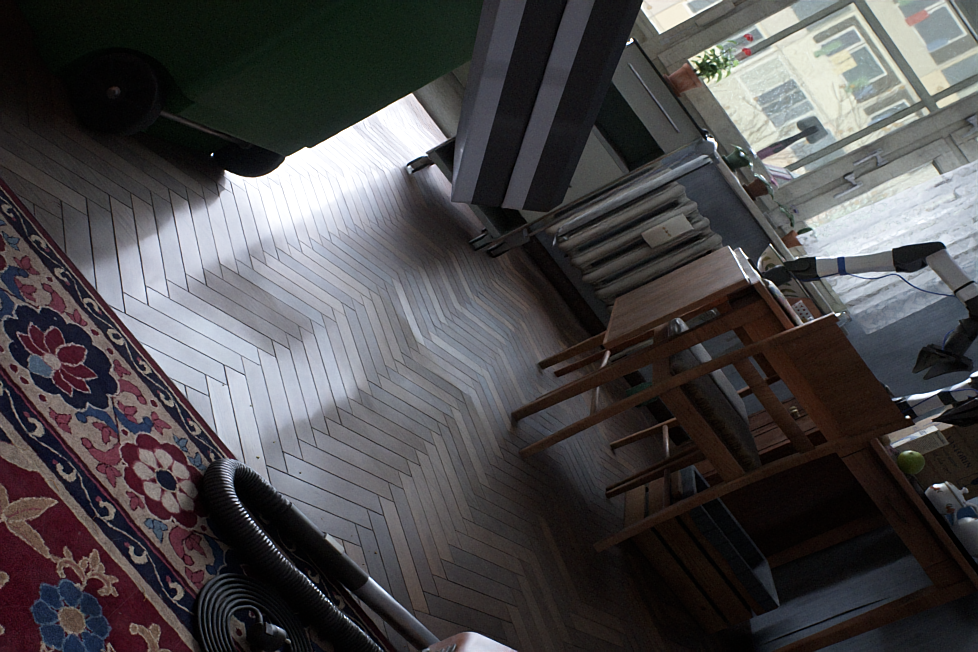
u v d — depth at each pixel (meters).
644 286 3.520
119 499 1.304
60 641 1.086
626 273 4.656
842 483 3.704
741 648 3.375
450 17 1.919
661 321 2.782
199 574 1.345
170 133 2.100
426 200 3.701
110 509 1.278
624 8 0.135
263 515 1.556
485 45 0.148
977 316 2.836
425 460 2.227
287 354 1.980
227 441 1.611
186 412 1.552
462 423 2.569
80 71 1.898
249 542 1.431
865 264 3.015
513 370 3.275
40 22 1.916
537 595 2.289
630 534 2.837
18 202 1.522
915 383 4.665
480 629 1.948
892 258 2.981
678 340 2.845
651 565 3.220
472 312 3.290
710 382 3.048
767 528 3.784
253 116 1.972
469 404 2.705
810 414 2.856
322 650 1.470
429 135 4.488
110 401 1.412
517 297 3.973
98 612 1.156
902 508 2.886
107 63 1.854
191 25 1.799
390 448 2.112
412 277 2.977
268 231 2.280
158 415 1.487
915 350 4.628
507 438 2.797
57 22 1.906
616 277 4.670
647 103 3.588
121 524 1.278
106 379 1.436
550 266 4.739
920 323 4.595
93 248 1.630
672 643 2.907
